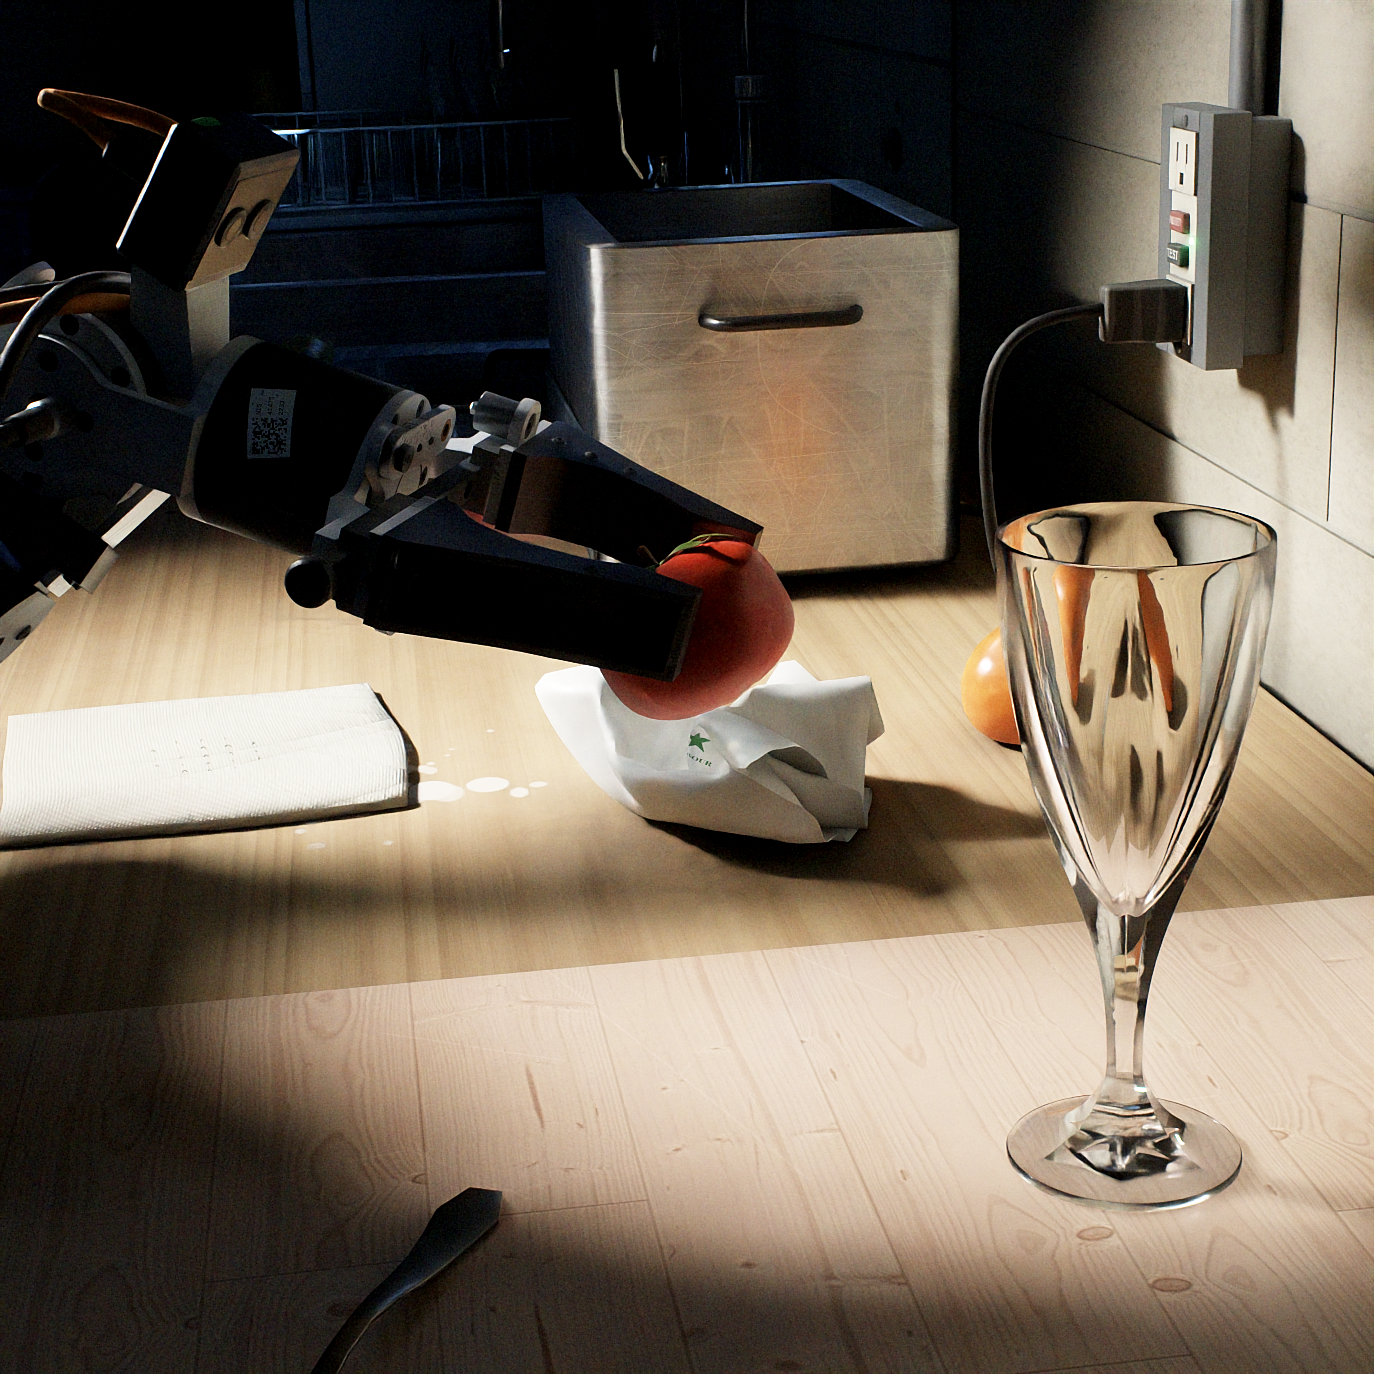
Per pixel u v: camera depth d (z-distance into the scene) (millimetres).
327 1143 734
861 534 1319
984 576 1343
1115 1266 653
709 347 1277
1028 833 968
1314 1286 640
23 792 1042
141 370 695
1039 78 1488
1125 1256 657
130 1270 669
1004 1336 623
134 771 1064
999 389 1632
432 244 3002
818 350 1286
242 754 1082
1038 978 829
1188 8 1225
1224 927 864
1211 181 1101
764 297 1274
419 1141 733
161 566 1429
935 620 1263
